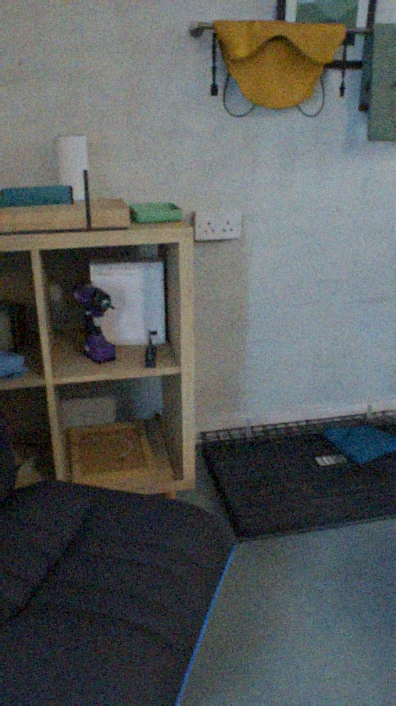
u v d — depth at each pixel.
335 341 2.127
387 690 1.221
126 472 1.707
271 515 1.737
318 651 1.315
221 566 1.179
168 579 1.055
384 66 1.693
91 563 1.085
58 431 1.596
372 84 1.703
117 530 1.170
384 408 2.266
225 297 1.975
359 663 1.284
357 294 2.075
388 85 1.715
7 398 1.946
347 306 2.085
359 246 2.009
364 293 2.080
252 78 1.680
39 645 0.908
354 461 1.813
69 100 1.655
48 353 1.481
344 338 2.130
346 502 1.690
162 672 0.907
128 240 1.415
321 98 1.798
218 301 1.976
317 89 1.786
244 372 2.096
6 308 1.652
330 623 1.387
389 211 1.984
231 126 1.774
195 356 2.033
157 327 1.712
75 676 0.862
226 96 1.739
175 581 1.056
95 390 2.002
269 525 1.639
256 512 1.612
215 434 2.149
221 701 1.203
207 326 2.001
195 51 1.676
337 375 2.183
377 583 1.504
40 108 1.647
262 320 2.035
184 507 1.234
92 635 0.926
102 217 1.455
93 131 1.699
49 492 1.284
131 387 2.026
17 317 1.647
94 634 0.928
